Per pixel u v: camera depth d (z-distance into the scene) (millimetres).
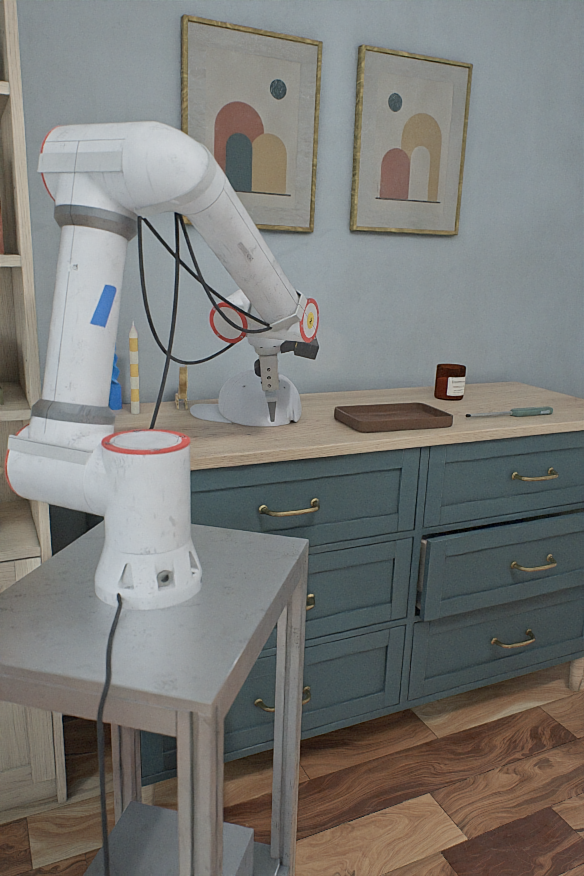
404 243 2006
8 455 965
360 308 1998
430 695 1787
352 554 1561
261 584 992
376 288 2004
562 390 2430
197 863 799
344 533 1537
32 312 1299
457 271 2110
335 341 1990
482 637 1829
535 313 2287
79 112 1559
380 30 1812
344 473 1496
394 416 1698
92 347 951
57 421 936
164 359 1787
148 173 889
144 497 886
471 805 1631
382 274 2000
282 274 1140
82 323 942
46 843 1483
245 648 838
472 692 2055
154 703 747
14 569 1408
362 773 1718
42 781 1557
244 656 837
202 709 734
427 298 2088
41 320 1635
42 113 1528
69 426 938
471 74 1935
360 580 1601
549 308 2308
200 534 1156
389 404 1724
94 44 1537
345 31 1773
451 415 1624
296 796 1276
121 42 1559
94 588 962
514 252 2186
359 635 1634
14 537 1462
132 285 1705
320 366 1989
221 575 1014
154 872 1137
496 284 2187
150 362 1773
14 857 1447
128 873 1134
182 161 891
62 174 934
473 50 1944
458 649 1801
